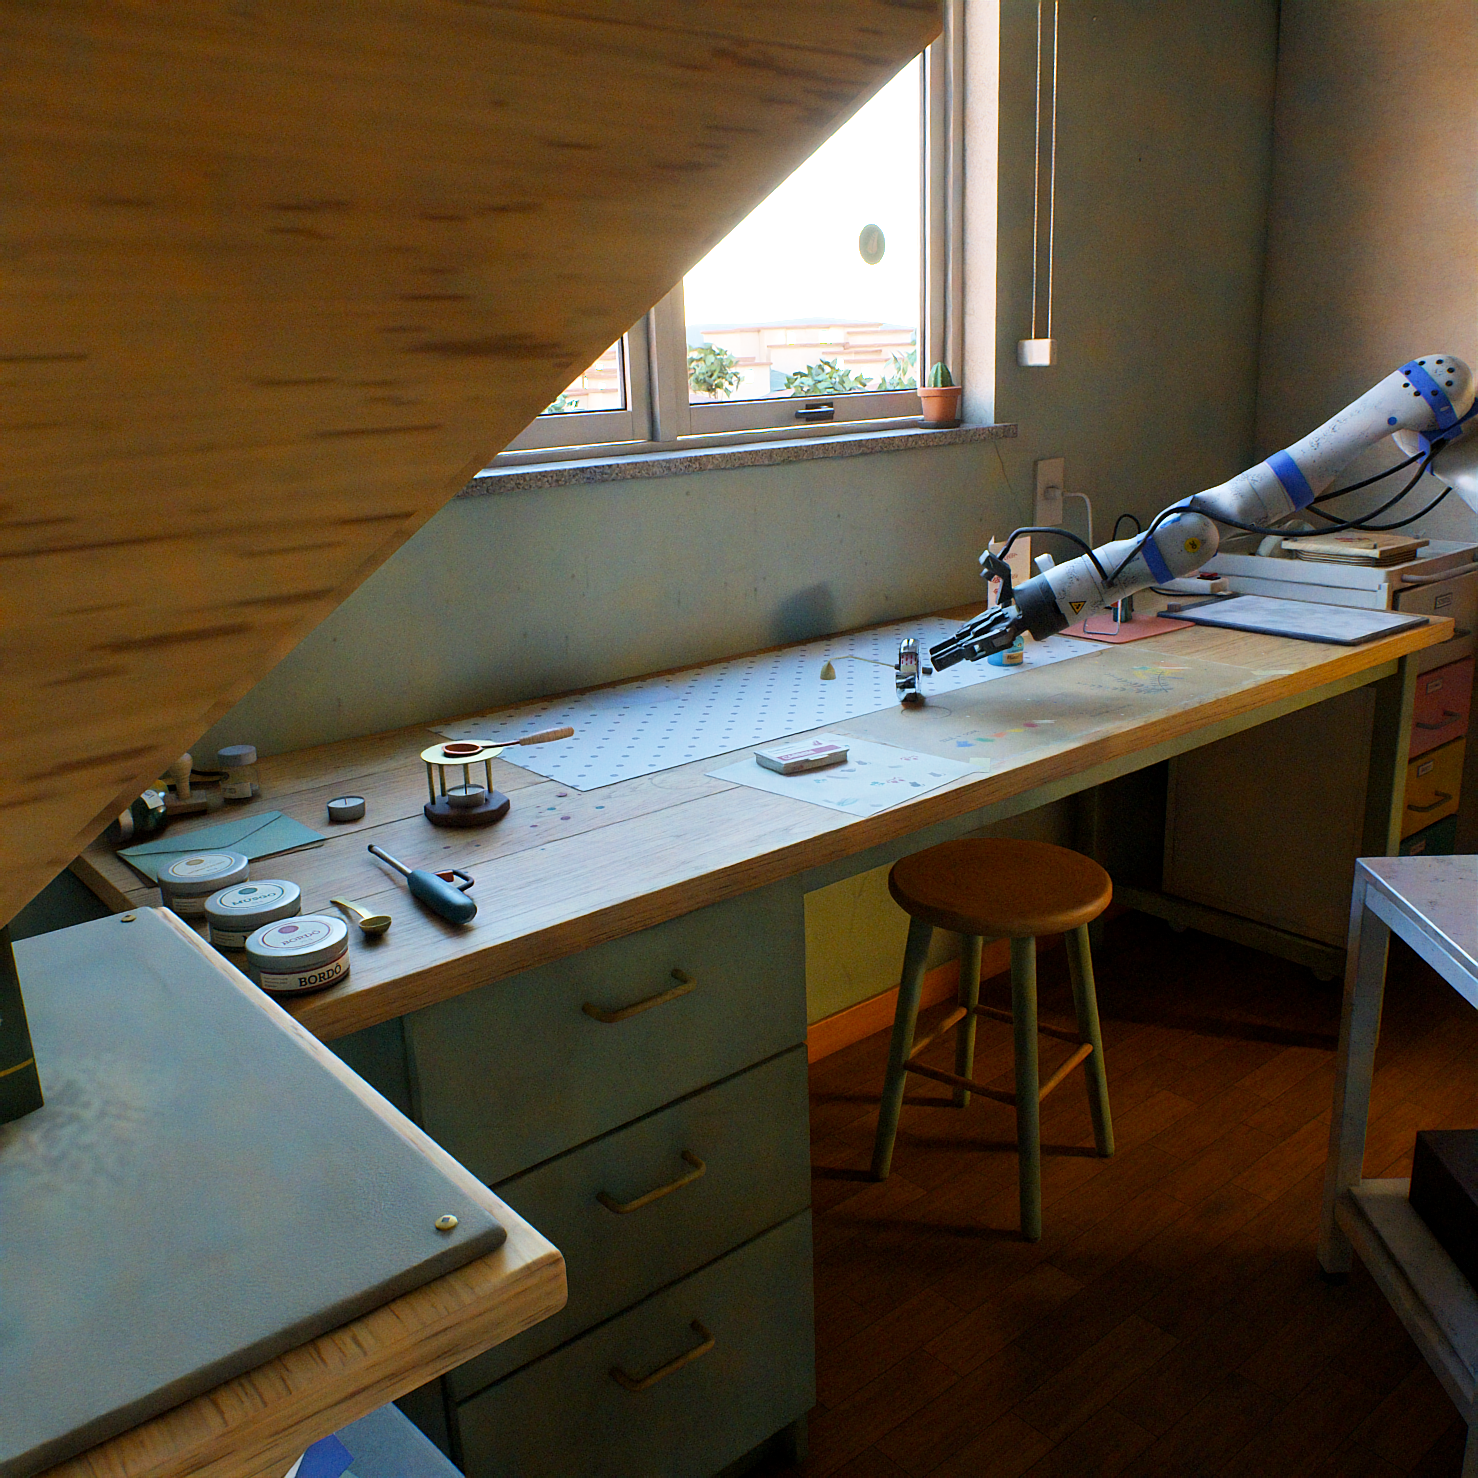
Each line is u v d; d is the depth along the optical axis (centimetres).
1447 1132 163.5
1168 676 181.6
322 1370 31.0
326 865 125.1
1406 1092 218.0
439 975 104.1
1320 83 263.8
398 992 102.0
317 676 164.7
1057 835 270.4
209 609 10.1
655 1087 122.9
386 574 167.9
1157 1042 236.7
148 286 9.4
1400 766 216.5
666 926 120.1
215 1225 35.3
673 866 121.7
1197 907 252.4
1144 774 286.6
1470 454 155.7
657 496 192.1
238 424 10.0
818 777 144.8
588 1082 117.7
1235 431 284.4
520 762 154.0
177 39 9.3
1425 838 252.6
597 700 179.9
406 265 10.6
